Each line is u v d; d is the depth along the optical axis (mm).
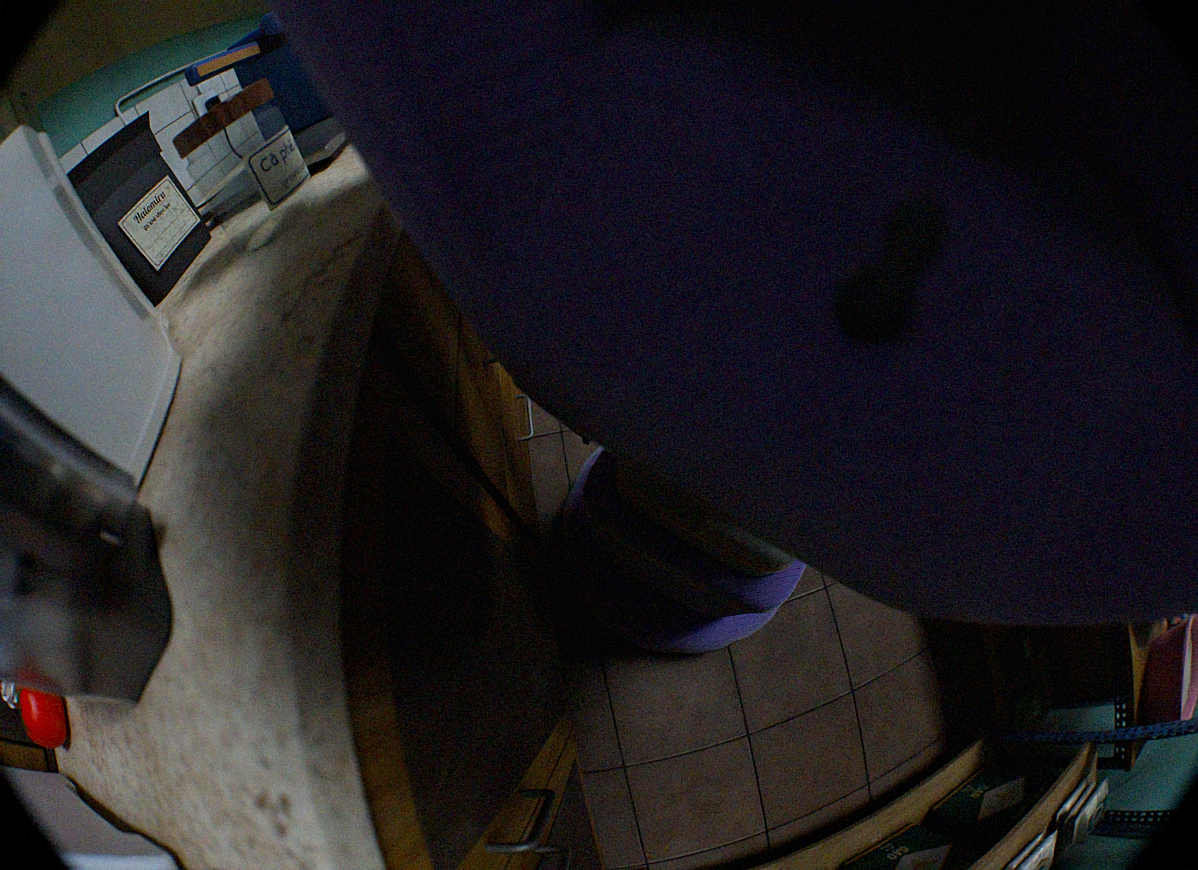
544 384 205
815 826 524
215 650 82
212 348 161
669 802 614
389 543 203
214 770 56
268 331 161
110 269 98
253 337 160
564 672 790
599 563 746
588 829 452
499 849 159
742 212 83
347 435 160
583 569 750
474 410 479
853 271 78
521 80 73
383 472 217
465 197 108
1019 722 429
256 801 54
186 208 212
